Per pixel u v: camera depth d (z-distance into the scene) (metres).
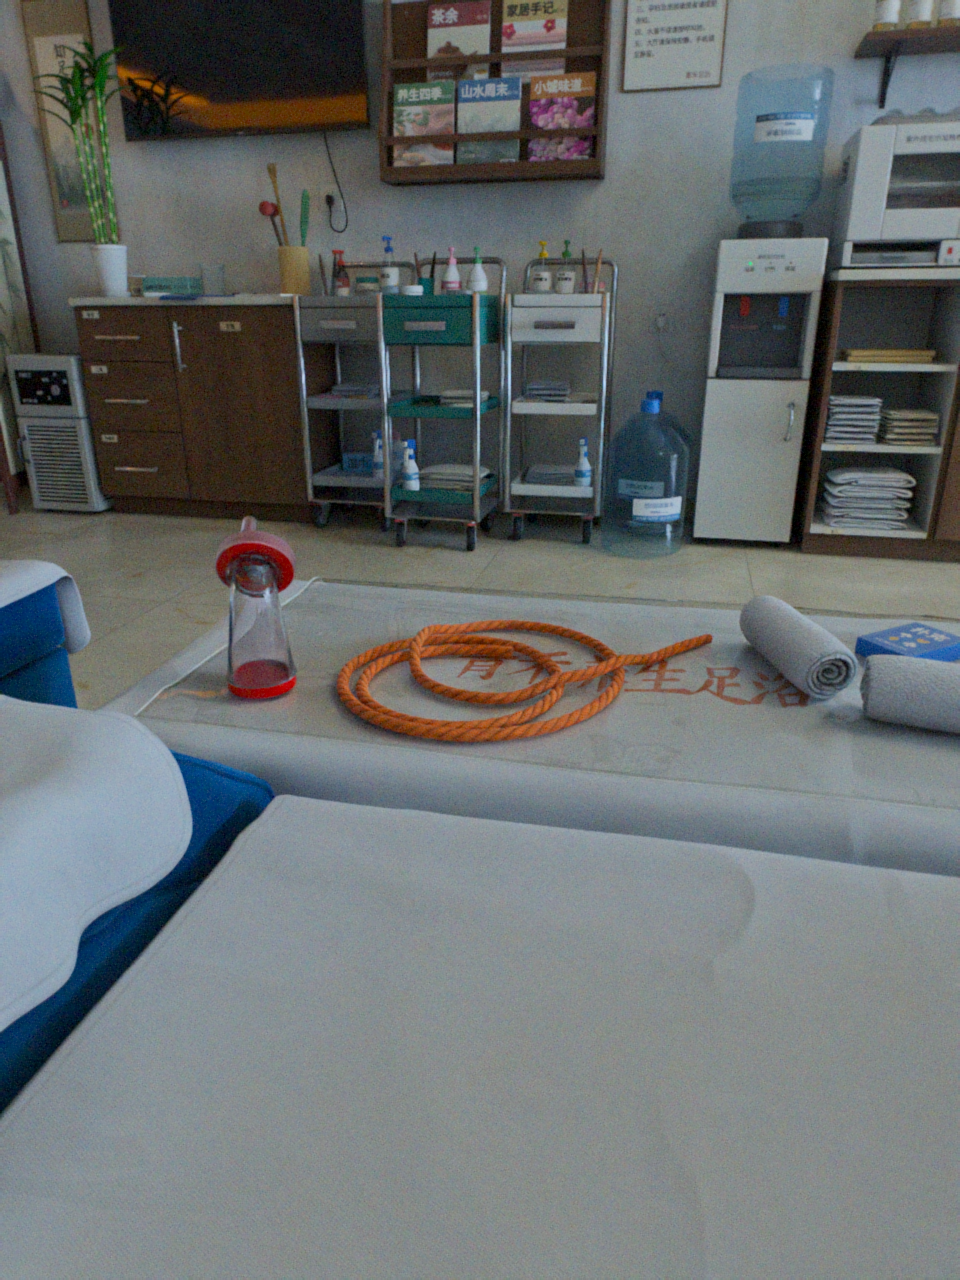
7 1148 0.344
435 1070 0.378
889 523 2.698
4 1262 0.300
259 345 2.975
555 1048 0.390
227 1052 0.389
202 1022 0.406
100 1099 0.364
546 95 2.780
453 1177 0.331
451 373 3.260
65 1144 0.344
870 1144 0.345
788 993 0.417
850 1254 0.306
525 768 0.650
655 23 2.718
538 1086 0.372
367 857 0.525
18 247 3.411
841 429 2.636
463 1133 0.350
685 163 2.841
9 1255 0.302
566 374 3.163
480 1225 0.314
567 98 2.768
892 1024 0.399
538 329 2.704
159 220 3.315
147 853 0.452
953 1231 0.314
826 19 2.622
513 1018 0.407
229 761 0.680
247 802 0.601
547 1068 0.380
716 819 0.601
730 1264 0.303
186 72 3.041
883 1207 0.322
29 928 0.367
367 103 2.941
